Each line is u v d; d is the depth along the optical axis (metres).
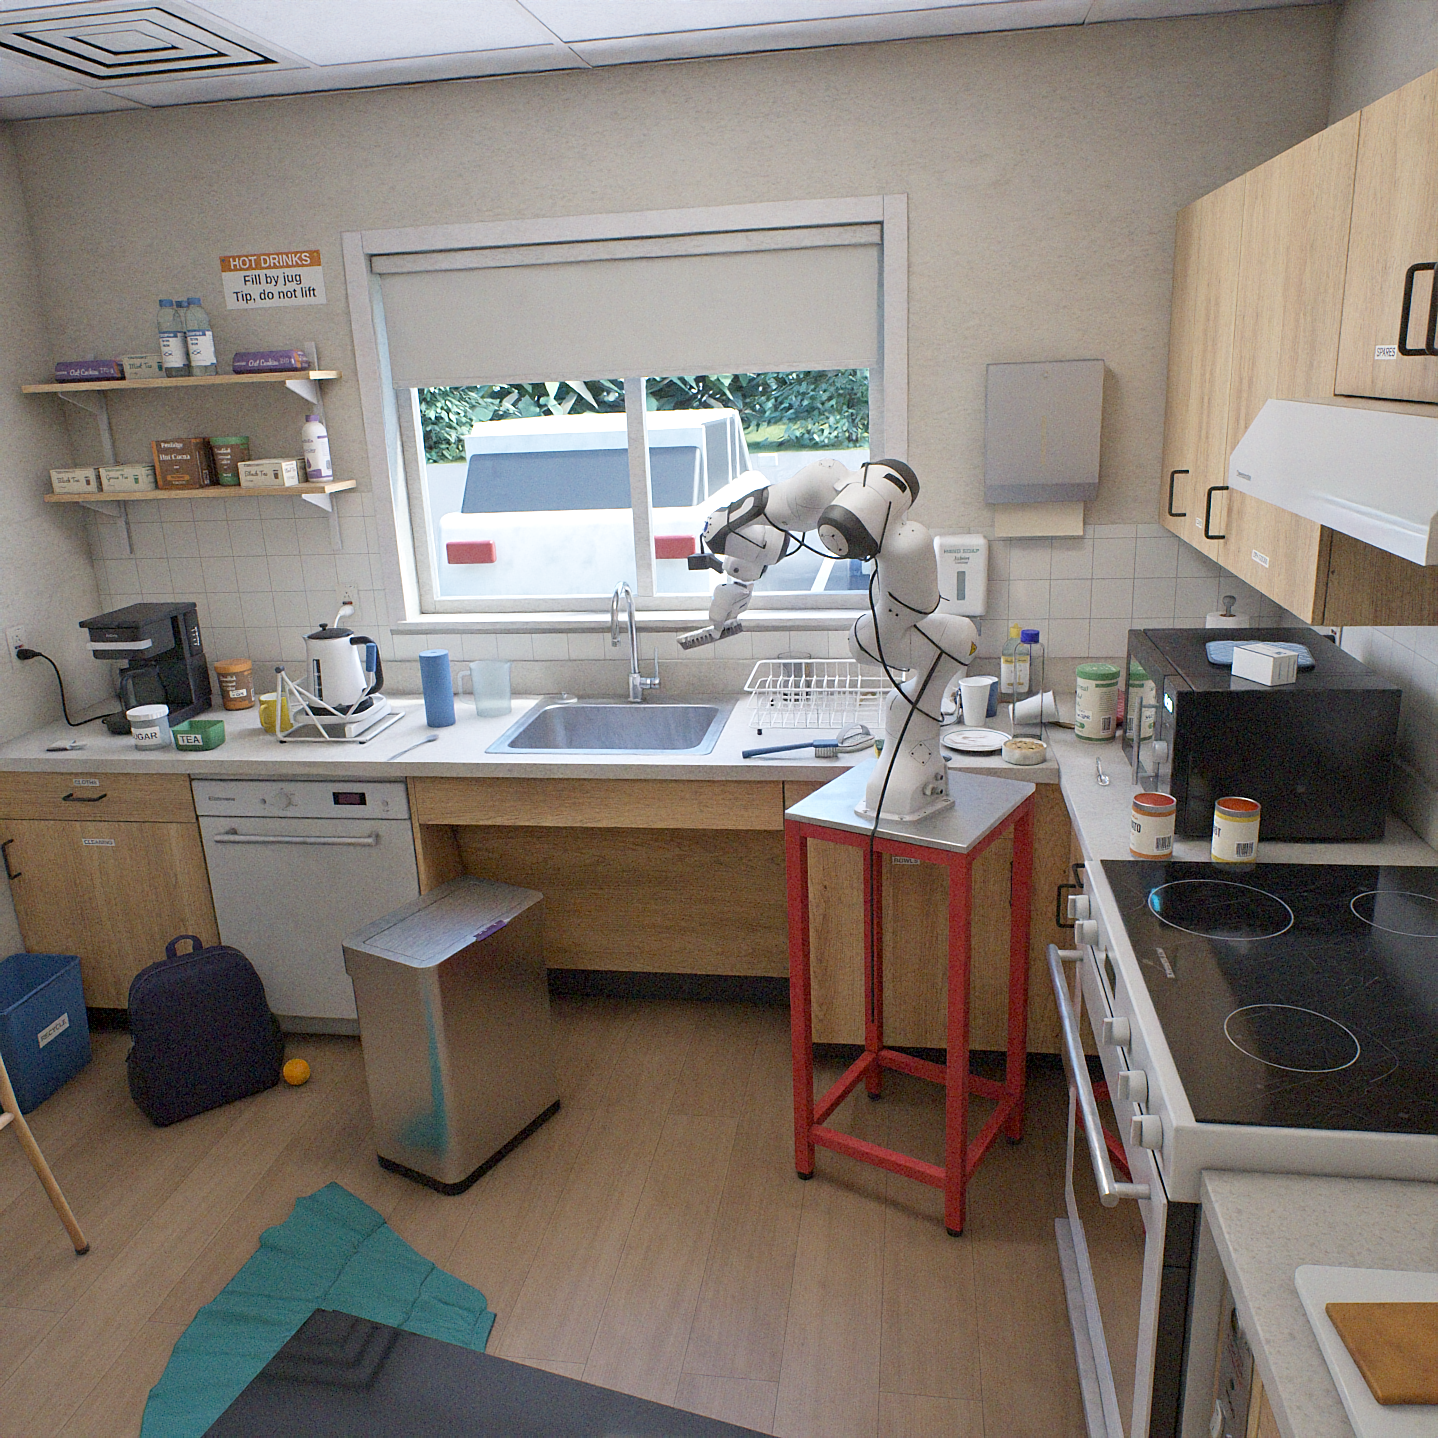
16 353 3.283
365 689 3.046
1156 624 3.154
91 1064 3.235
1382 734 2.119
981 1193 2.582
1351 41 2.614
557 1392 1.197
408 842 3.016
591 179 3.058
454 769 2.901
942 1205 2.551
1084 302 2.960
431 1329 2.264
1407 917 1.788
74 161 3.255
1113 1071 1.718
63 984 3.118
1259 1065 1.439
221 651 3.613
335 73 2.919
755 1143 2.783
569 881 3.288
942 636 2.294
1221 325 2.446
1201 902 1.868
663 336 3.177
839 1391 2.100
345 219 3.186
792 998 2.528
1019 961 2.597
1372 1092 1.377
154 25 2.487
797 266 3.073
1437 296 1.354
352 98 3.093
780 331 3.127
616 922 3.364
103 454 3.493
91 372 3.310
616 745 3.342
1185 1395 1.448
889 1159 2.499
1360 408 1.448
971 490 3.135
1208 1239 1.379
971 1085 2.755
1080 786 2.544
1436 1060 1.432
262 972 3.204
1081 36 2.794
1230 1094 1.386
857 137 2.932
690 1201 2.599
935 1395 2.083
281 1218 2.602
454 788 2.956
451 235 3.144
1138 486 3.066
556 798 2.919
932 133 2.904
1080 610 3.175
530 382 3.265
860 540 2.098
